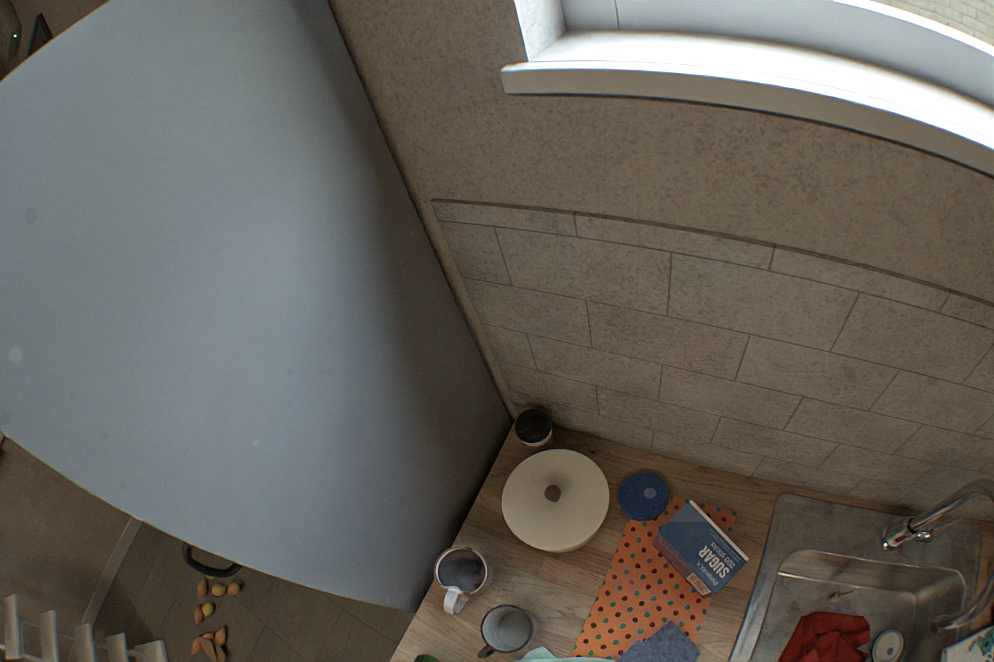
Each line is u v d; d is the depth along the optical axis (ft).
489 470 2.956
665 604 2.010
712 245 1.285
